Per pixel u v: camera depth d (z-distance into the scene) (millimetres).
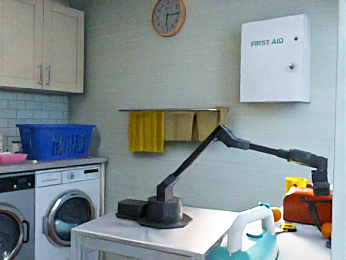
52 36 2866
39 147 2592
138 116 2679
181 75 2522
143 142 2667
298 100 1852
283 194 2059
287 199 1256
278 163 2077
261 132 2143
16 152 2832
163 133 2521
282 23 1904
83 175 2865
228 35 2283
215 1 2343
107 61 3017
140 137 2665
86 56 3195
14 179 2409
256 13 2160
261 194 2145
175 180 1275
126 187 2878
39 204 2567
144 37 2746
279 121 2072
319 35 1930
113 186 2976
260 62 1984
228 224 1284
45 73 2817
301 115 1992
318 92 1934
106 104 3027
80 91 3088
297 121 2006
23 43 2674
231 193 2273
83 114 3226
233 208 2265
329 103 1899
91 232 1165
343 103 476
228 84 2284
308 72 1921
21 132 2685
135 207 1323
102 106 3060
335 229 483
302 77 1849
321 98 1924
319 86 1931
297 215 1238
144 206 1331
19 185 2439
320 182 1057
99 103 3085
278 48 1918
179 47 2532
